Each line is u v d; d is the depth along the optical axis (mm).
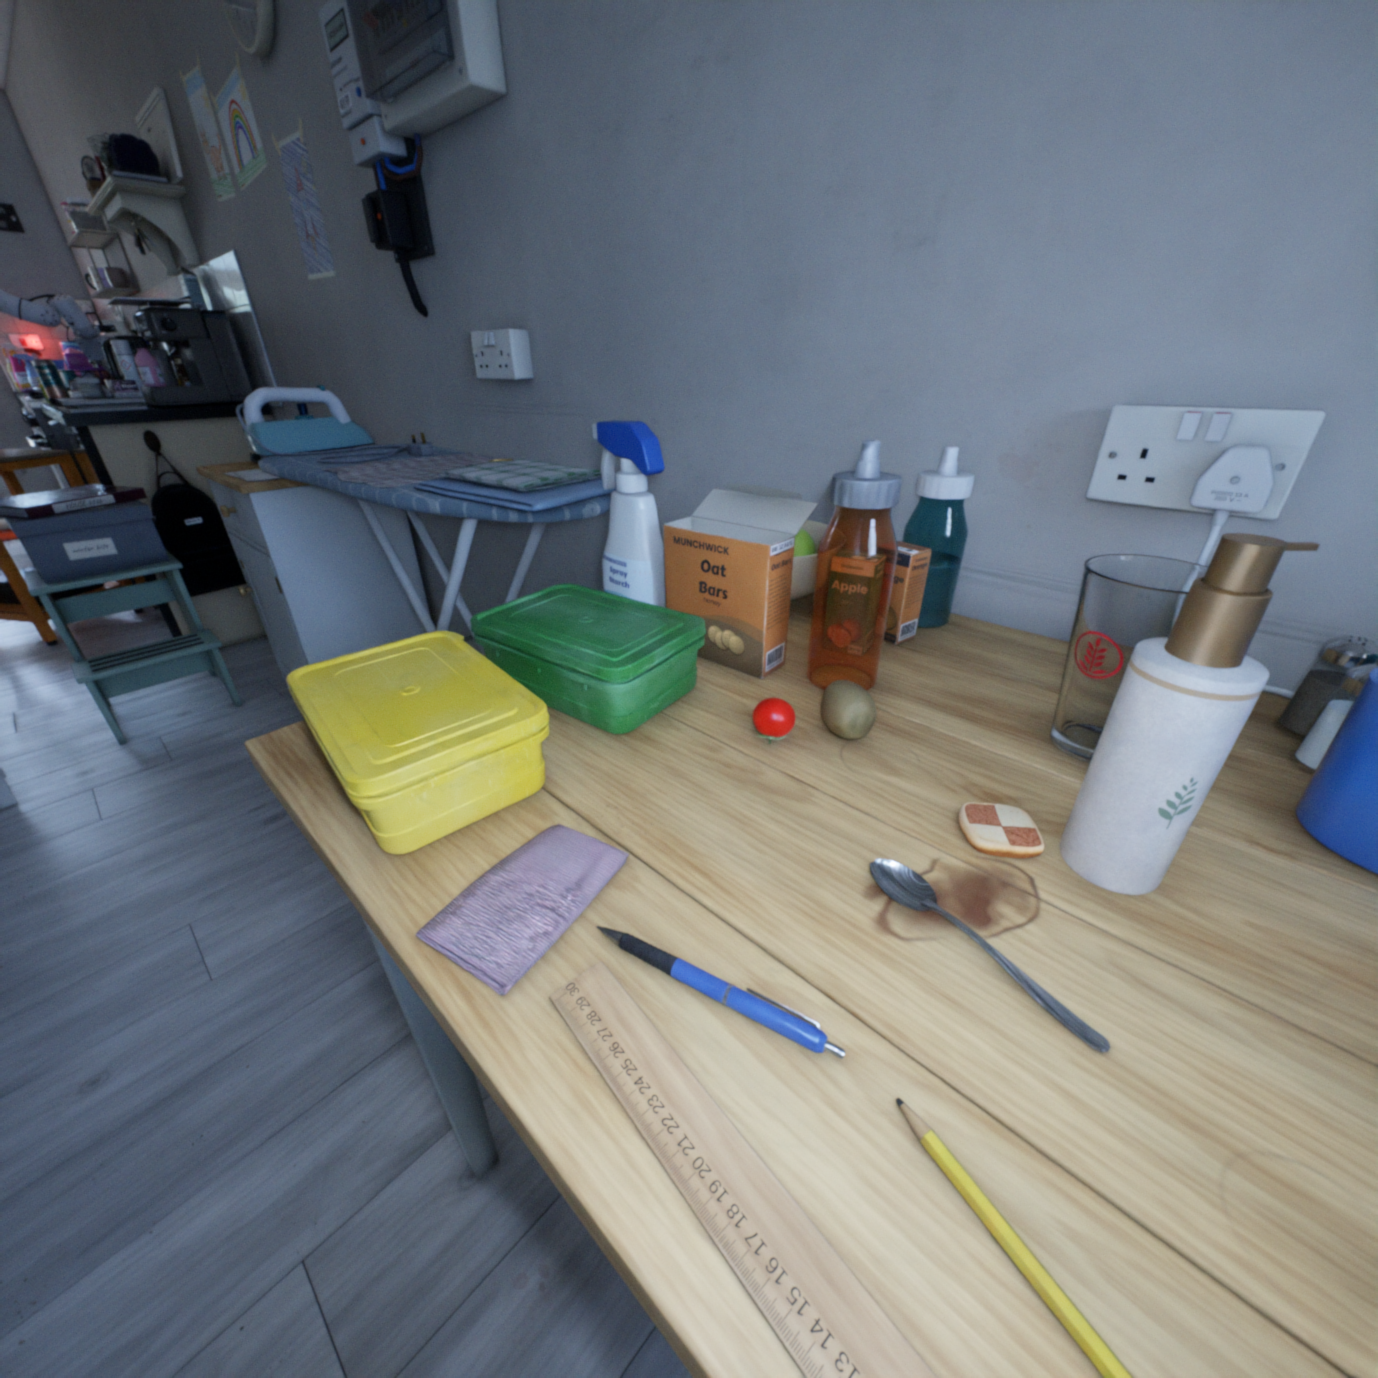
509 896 351
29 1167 879
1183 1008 294
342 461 1215
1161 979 308
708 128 766
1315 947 323
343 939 1221
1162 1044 279
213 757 1798
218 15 1528
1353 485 501
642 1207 228
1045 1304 203
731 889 364
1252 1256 213
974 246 620
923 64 595
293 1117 932
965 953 323
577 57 860
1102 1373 187
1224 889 359
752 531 594
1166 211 518
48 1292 759
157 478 2148
